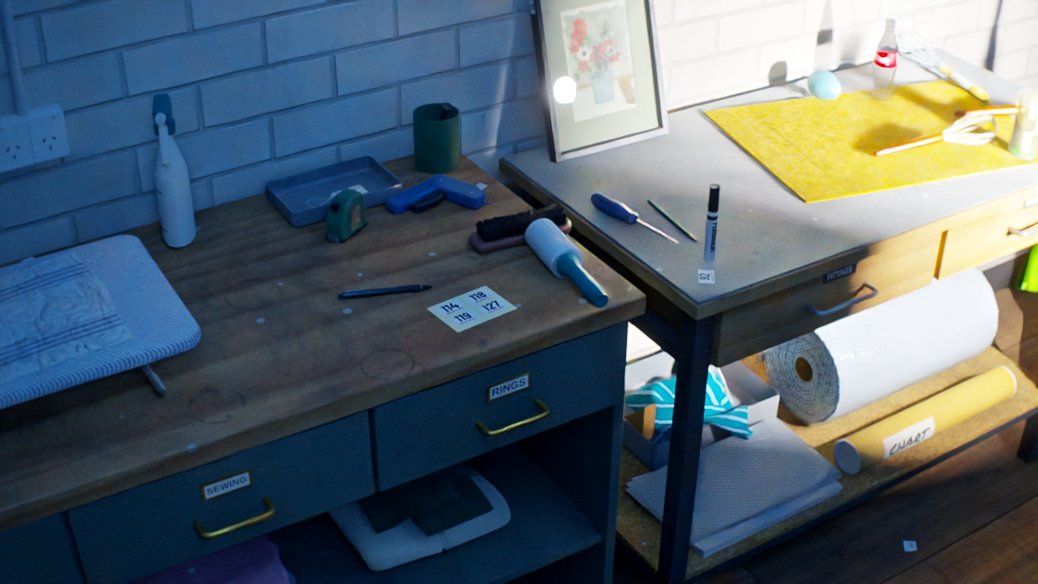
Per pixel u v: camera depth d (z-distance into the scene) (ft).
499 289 6.309
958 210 7.392
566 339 6.121
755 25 8.645
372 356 5.821
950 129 8.058
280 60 6.916
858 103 8.652
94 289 5.636
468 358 5.845
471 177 7.324
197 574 6.520
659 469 8.525
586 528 7.199
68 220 6.677
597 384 6.414
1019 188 7.648
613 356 6.380
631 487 8.368
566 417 6.407
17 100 6.160
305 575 6.859
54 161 6.481
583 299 6.235
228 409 5.475
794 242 7.046
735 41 8.616
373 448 5.876
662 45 8.294
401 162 7.485
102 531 5.230
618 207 7.203
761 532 8.128
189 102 6.744
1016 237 7.985
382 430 5.800
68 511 5.095
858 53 9.323
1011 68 10.429
